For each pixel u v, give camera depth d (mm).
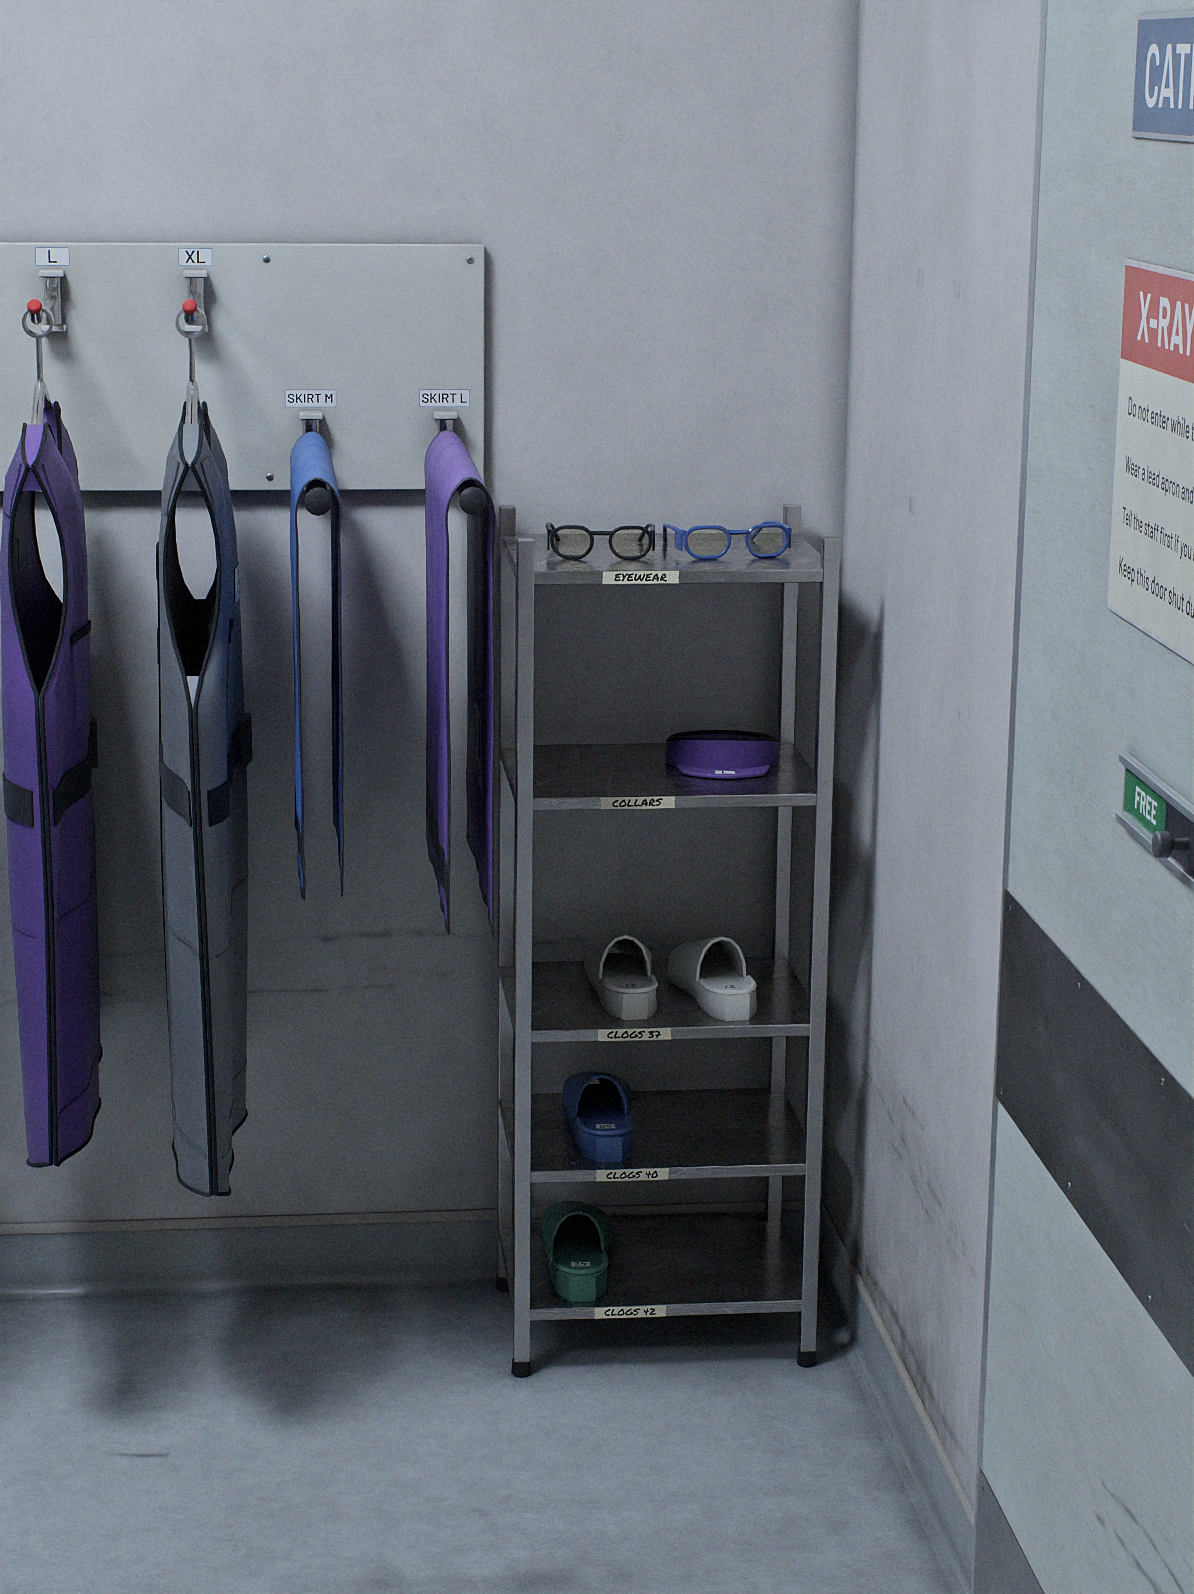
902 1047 3868
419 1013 4322
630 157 4065
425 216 4055
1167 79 2392
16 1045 4270
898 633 3854
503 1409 4002
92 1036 3954
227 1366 4125
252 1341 4206
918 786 3748
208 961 3671
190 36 3967
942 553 3593
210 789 3635
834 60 4063
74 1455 3858
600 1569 3580
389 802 4243
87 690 3765
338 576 3588
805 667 4261
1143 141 2472
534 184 4060
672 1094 4339
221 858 3674
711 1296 4127
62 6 3941
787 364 4155
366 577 4164
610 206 4078
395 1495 3759
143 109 3983
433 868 4008
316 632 4175
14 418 4041
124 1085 4301
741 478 4186
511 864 4232
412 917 4287
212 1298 4351
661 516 4187
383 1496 3756
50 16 3943
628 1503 3744
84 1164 4323
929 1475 3732
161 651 3754
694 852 4309
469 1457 3863
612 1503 3744
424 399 4092
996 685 3333
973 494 3429
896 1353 3926
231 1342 4202
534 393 4128
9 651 3658
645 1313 4098
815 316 4143
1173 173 2392
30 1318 4275
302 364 4064
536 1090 4369
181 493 4109
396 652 4193
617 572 3849
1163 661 2438
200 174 4011
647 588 4209
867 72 3999
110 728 4176
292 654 4178
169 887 3785
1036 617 2844
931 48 3611
